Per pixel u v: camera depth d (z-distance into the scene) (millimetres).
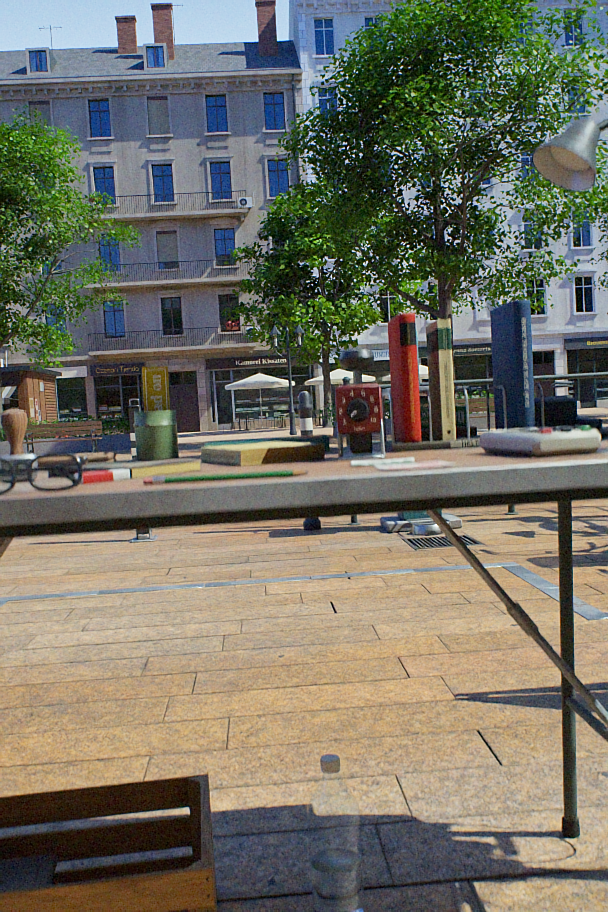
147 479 899
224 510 854
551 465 869
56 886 1128
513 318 1252
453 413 1258
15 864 1352
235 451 1151
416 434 1252
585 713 1449
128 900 1139
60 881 1428
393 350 1318
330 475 882
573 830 1556
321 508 937
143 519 927
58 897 1127
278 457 1152
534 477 869
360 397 1106
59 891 1127
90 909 1133
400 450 1249
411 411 1250
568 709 1533
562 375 5951
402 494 862
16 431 1057
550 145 1067
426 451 1222
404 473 862
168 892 1145
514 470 867
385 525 5556
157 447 1431
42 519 844
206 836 1238
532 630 1228
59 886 1127
